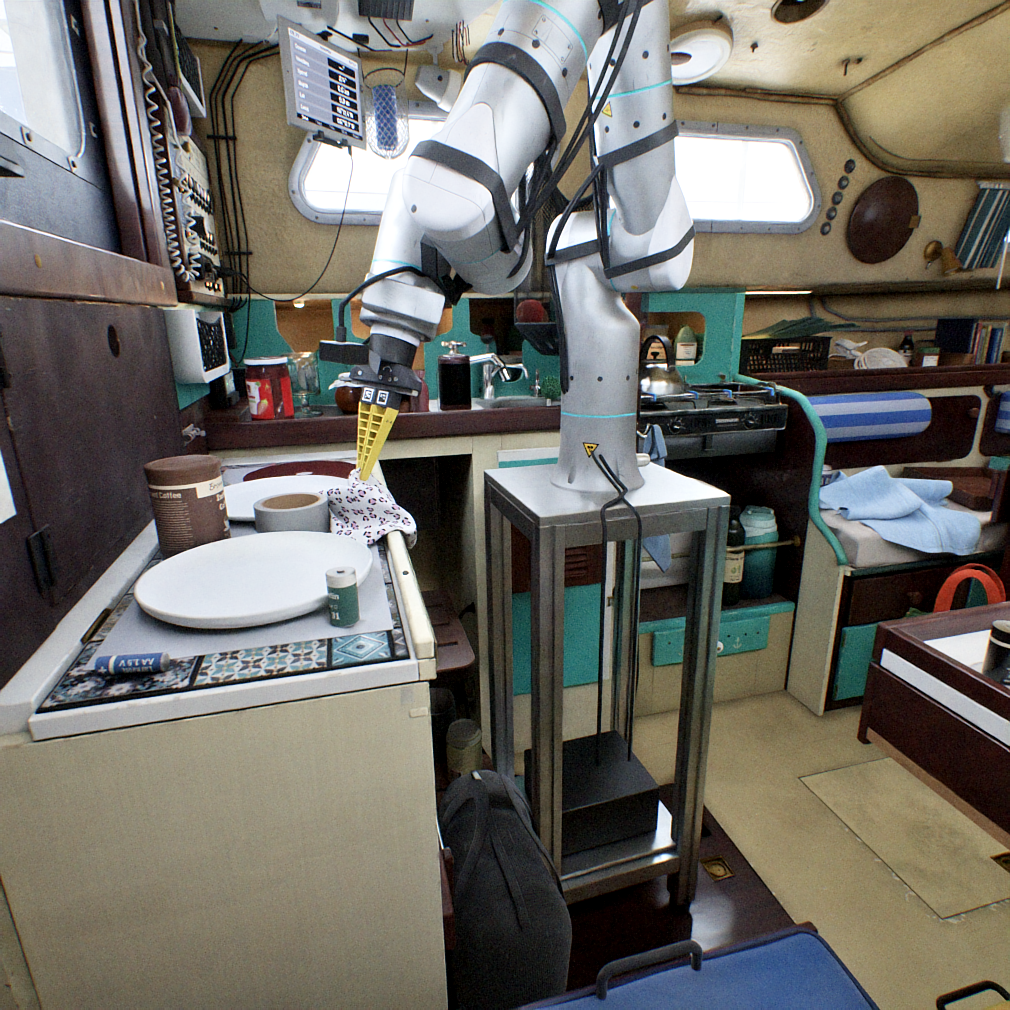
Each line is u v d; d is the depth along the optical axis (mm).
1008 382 2226
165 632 548
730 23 1484
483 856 807
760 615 1809
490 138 620
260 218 1572
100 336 720
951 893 1243
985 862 1312
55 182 761
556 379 1769
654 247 873
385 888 559
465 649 1096
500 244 697
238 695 473
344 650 516
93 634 557
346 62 1359
